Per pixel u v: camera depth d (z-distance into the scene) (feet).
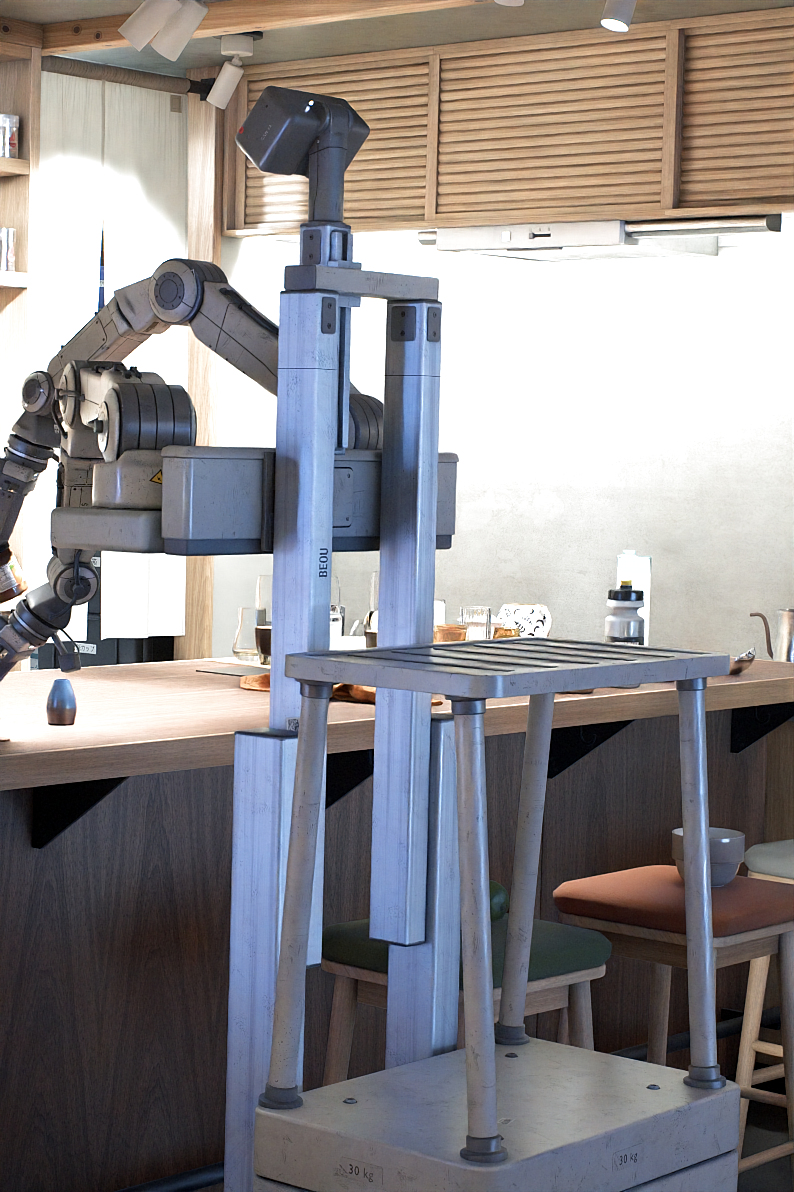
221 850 13.475
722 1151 9.977
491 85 19.863
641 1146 9.523
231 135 21.753
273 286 22.342
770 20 18.188
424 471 10.382
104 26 19.263
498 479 21.768
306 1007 14.058
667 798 16.603
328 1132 9.279
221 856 13.478
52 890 12.586
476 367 21.898
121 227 21.050
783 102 18.177
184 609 21.751
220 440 21.956
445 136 20.166
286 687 9.974
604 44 19.119
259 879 9.835
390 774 10.499
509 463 21.684
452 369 22.078
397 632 10.454
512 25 19.124
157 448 9.989
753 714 16.251
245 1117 9.918
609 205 19.094
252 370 11.208
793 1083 13.649
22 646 11.570
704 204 18.625
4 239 19.633
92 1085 12.870
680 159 18.767
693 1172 9.819
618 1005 16.321
